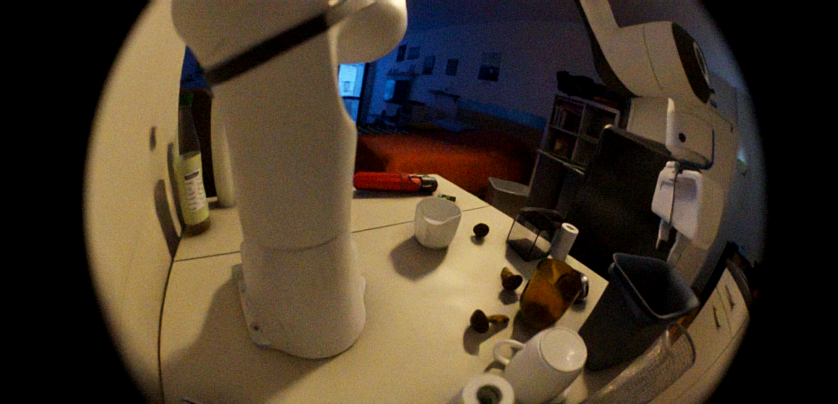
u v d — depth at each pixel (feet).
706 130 0.305
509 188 6.330
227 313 0.627
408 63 14.628
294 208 0.448
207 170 1.505
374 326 0.842
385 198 1.945
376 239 1.400
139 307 0.247
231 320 0.610
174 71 0.571
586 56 5.841
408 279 1.141
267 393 0.426
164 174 0.725
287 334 0.578
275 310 0.540
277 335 0.573
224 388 0.342
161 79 0.436
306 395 0.486
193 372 0.301
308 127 0.386
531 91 8.246
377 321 0.868
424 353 0.766
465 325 0.924
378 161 5.442
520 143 8.624
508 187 6.320
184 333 0.408
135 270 0.299
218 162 1.125
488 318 0.886
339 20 0.293
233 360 0.465
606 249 2.069
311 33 0.261
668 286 0.680
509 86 9.038
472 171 6.648
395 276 1.143
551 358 0.537
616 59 0.521
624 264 0.757
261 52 0.226
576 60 6.242
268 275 0.502
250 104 0.293
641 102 3.675
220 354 0.452
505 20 8.138
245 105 0.291
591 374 0.638
